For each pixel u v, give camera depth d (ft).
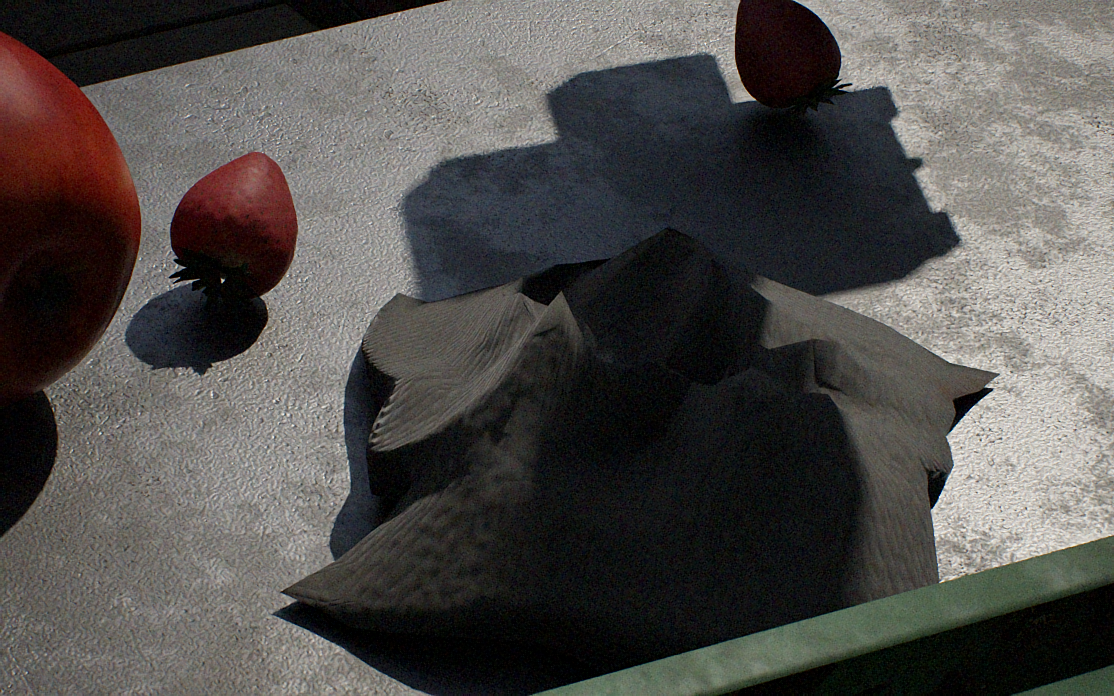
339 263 1.835
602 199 1.928
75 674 1.504
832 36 2.010
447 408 1.617
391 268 1.836
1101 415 1.790
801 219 1.935
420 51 2.062
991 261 1.918
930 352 1.803
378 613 1.543
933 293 1.880
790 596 1.552
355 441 1.688
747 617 1.541
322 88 2.006
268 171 1.773
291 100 1.989
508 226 1.890
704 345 1.652
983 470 1.731
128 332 1.751
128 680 1.505
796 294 1.787
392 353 1.712
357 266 1.834
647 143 1.992
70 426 1.672
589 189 1.936
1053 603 1.187
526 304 1.631
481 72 2.045
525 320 1.621
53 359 1.611
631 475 1.584
